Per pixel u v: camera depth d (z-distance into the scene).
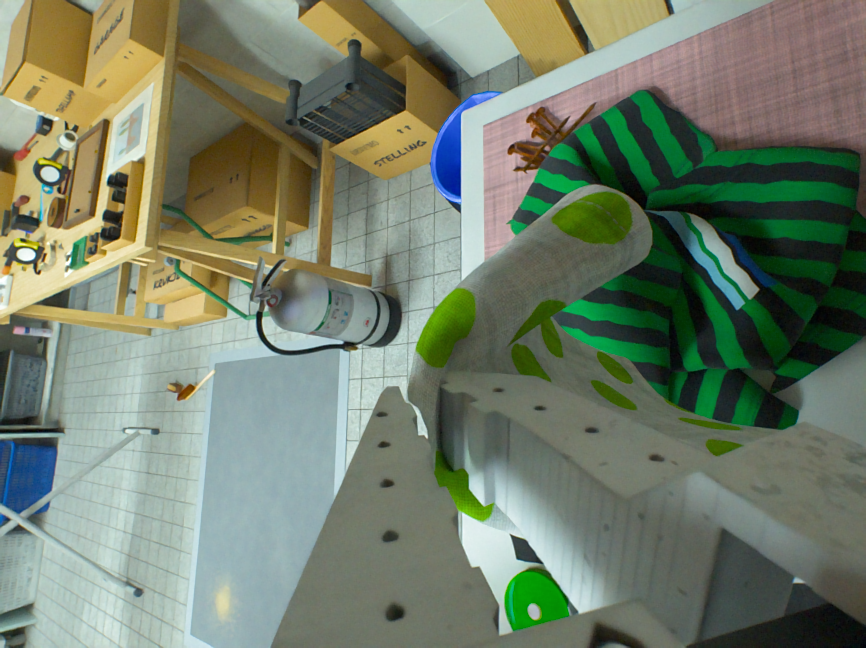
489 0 1.215
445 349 0.101
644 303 0.304
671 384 0.314
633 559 0.058
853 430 0.262
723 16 0.332
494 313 0.102
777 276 0.279
